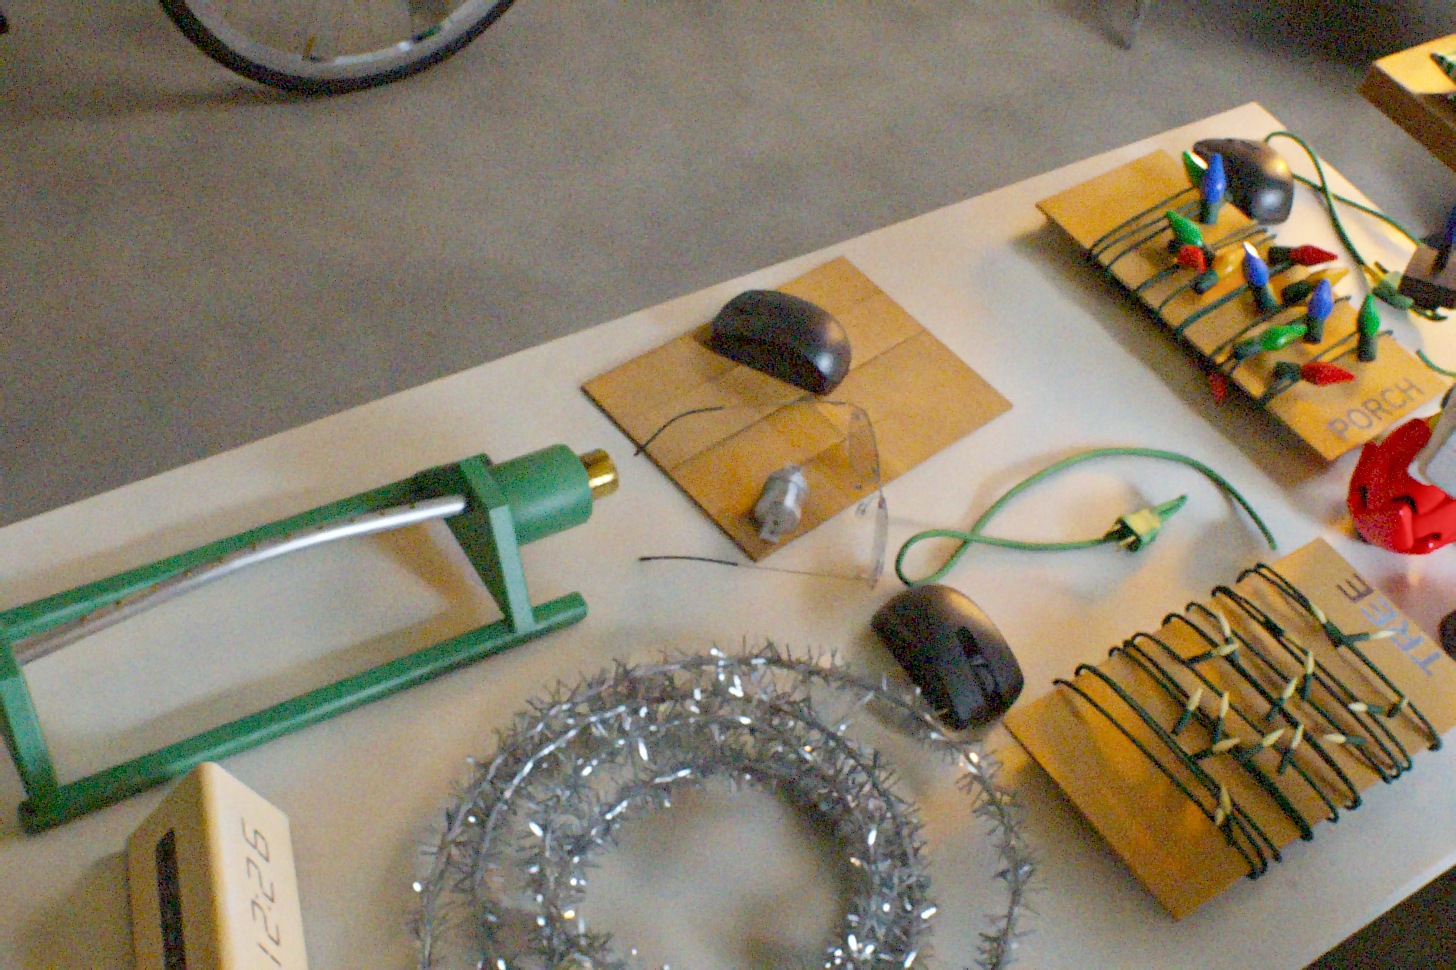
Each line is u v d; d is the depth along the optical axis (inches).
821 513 46.31
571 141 100.05
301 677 40.60
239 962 33.19
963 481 48.10
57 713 38.95
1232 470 50.17
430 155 97.23
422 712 40.57
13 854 36.72
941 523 46.99
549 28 106.37
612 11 108.55
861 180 102.31
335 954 36.55
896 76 109.35
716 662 41.97
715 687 42.41
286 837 37.44
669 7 109.84
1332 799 42.17
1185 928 40.42
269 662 40.71
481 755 40.12
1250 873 40.77
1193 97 113.46
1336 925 41.17
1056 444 49.62
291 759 39.23
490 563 41.54
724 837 39.86
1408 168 112.57
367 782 39.19
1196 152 58.94
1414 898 77.40
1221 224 55.61
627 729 40.84
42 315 85.06
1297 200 58.84
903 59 110.62
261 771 38.91
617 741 38.48
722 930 38.40
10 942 35.54
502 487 41.59
